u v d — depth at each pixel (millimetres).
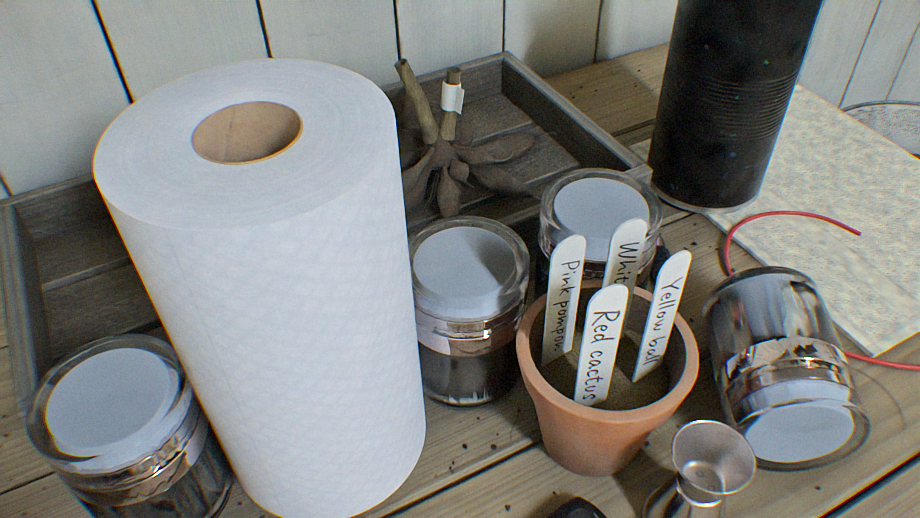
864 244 573
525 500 425
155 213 263
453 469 440
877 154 657
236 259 266
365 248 296
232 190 272
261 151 333
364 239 293
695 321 523
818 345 409
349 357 327
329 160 285
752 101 524
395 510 425
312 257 277
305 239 270
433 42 689
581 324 434
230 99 318
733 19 486
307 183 274
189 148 292
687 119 554
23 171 576
